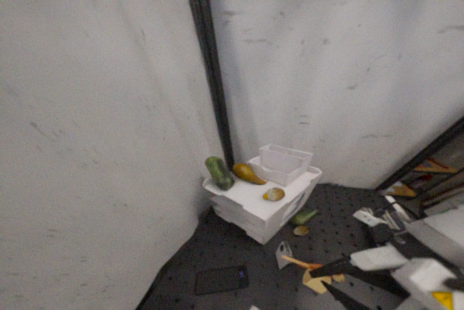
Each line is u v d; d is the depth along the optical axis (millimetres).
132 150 266
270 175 414
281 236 506
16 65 139
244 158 724
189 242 495
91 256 245
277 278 397
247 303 353
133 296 338
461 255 131
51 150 168
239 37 377
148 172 305
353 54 367
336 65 386
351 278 393
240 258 445
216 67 410
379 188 680
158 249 386
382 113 463
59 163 177
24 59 143
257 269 417
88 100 196
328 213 591
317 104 467
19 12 139
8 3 133
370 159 599
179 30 322
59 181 182
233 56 411
